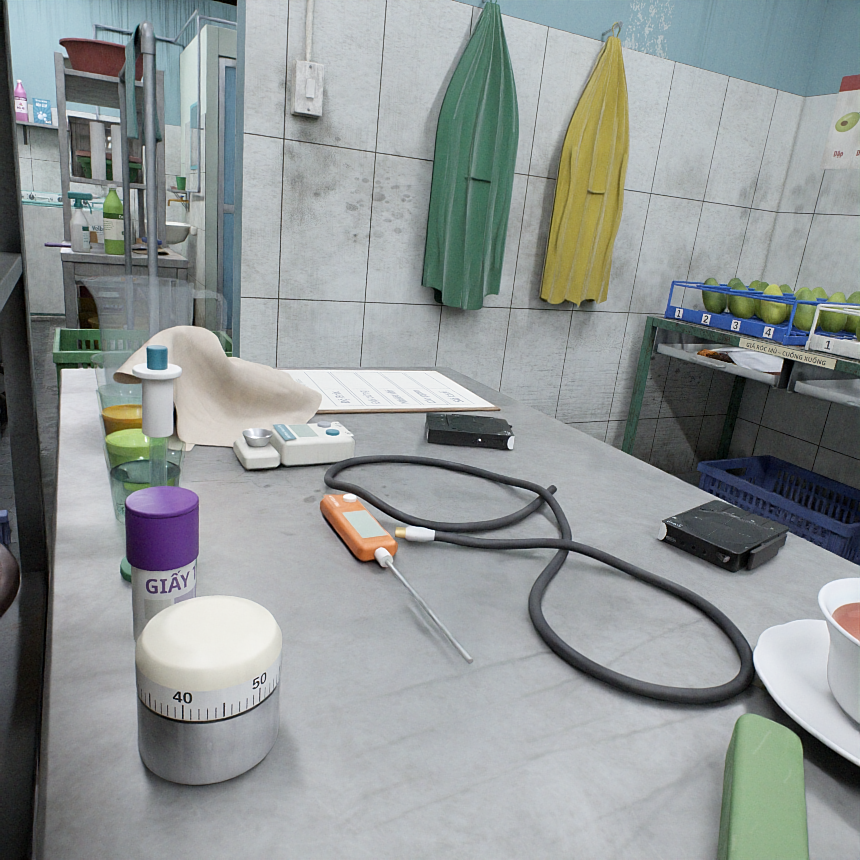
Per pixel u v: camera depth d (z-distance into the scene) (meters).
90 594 0.415
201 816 0.274
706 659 0.413
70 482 0.568
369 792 0.293
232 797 0.284
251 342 1.822
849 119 2.305
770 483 2.424
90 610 0.399
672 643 0.426
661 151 2.233
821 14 2.360
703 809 0.302
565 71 1.990
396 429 0.800
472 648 0.401
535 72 1.949
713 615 0.453
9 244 0.845
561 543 0.515
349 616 0.420
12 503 2.266
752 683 0.394
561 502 0.633
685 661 0.409
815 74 2.406
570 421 2.418
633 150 2.182
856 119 2.285
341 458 0.665
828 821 0.303
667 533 0.566
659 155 2.234
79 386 0.841
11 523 2.134
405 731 0.330
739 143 2.372
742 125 2.353
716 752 0.338
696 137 2.280
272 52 1.630
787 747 0.306
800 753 0.305
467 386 1.050
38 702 0.737
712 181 2.370
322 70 1.660
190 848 0.260
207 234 4.933
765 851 0.249
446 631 0.398
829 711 0.363
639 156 2.200
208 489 0.582
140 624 0.367
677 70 2.163
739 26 2.220
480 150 1.872
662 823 0.293
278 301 1.821
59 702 0.326
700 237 2.425
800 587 0.516
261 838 0.267
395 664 0.379
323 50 1.679
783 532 0.576
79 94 3.535
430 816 0.285
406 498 0.606
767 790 0.279
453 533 0.524
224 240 5.016
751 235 2.536
